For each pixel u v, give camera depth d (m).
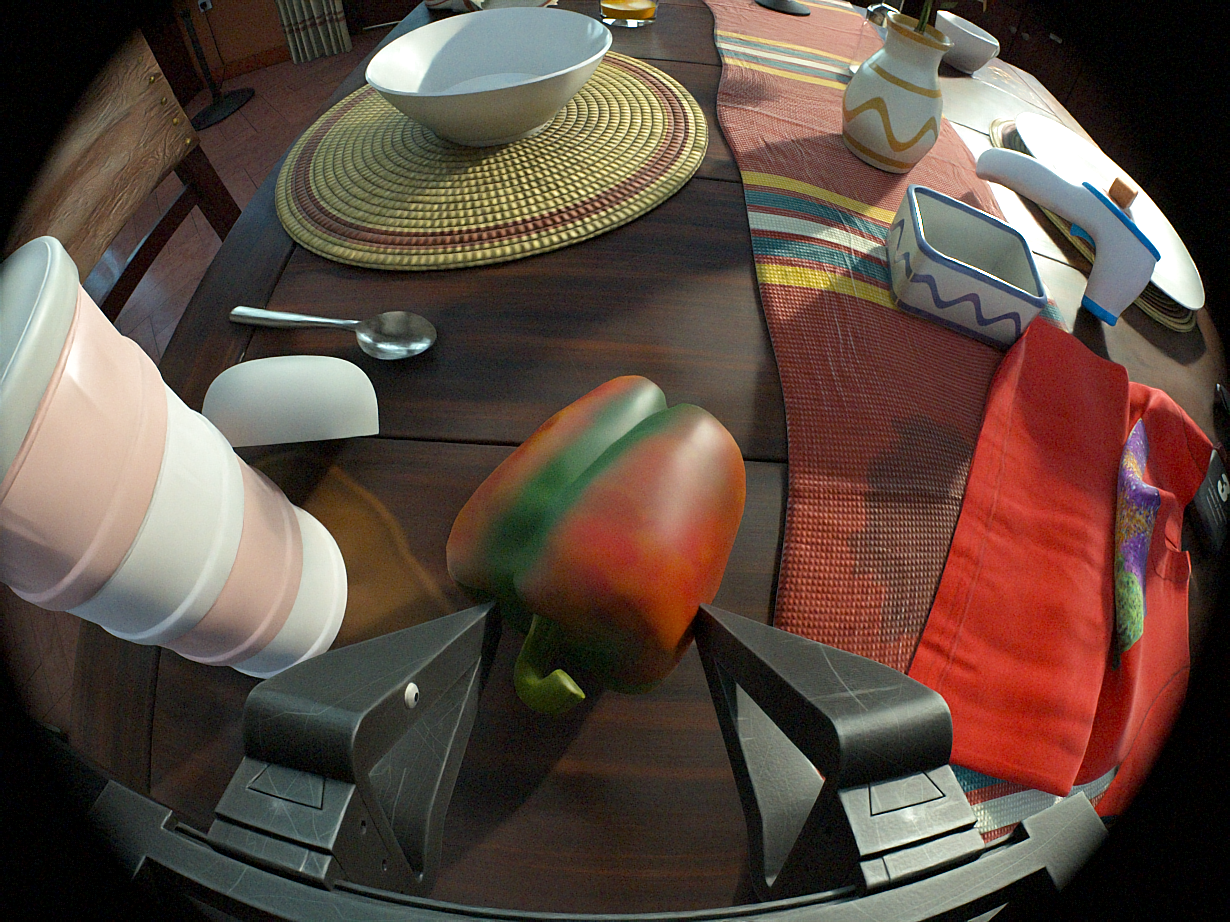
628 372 0.237
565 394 0.232
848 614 0.190
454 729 0.105
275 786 0.058
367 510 0.208
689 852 0.155
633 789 0.165
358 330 0.235
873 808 0.058
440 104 0.243
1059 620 0.175
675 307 0.253
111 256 1.408
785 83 0.367
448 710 0.109
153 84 0.404
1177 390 0.249
